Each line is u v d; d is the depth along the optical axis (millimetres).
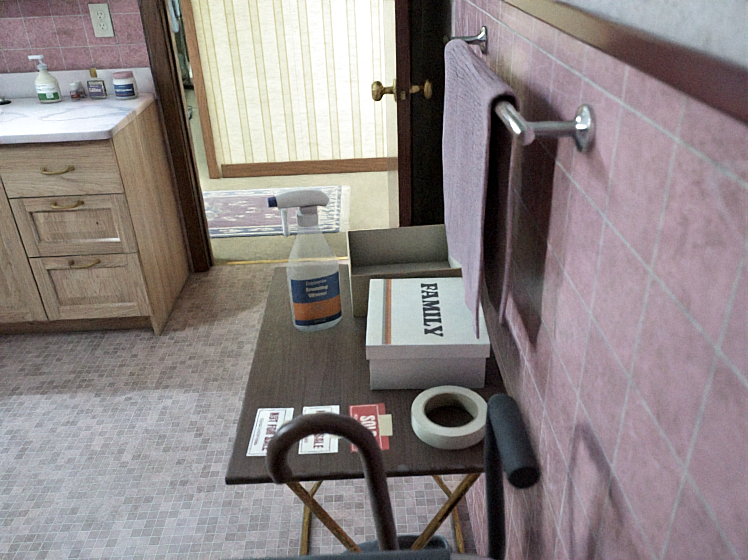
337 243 3074
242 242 3122
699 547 453
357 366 1080
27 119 2153
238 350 2319
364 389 1026
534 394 908
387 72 2192
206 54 3598
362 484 1742
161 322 2450
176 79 2510
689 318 453
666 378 493
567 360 745
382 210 3410
